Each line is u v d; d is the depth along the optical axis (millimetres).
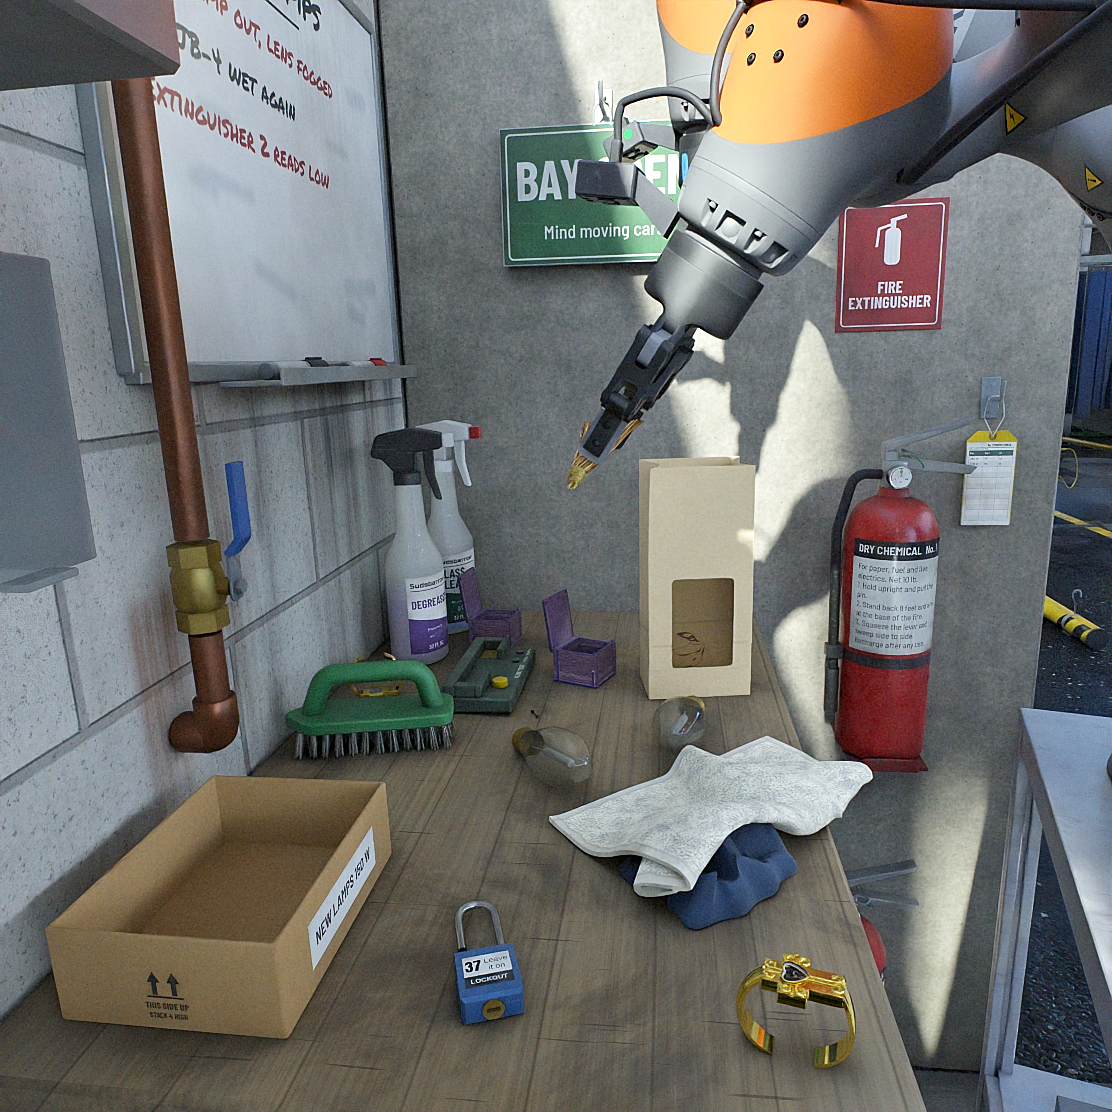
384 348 1168
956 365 1174
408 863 645
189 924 573
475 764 803
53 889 550
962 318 1159
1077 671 3222
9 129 513
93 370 591
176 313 604
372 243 1120
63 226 561
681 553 908
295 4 886
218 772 755
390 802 737
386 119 1202
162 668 671
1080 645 3503
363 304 1087
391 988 514
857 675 1169
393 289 1195
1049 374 1161
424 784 767
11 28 169
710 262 540
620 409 556
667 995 501
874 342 1181
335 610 1023
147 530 652
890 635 1130
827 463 1229
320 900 522
